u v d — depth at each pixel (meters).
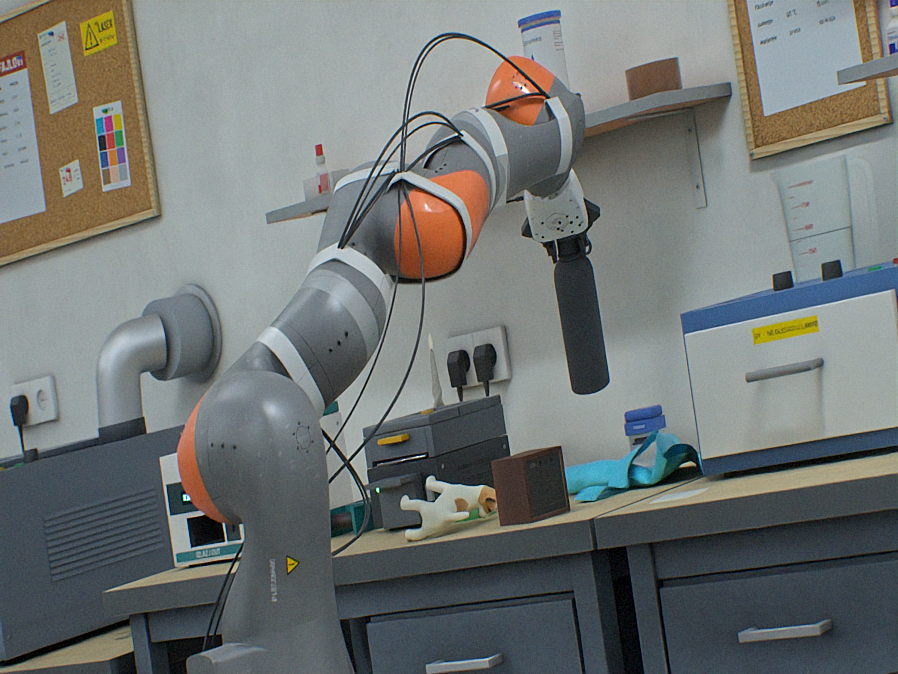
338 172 4.544
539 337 4.392
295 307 3.370
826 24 3.883
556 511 3.643
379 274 3.428
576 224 3.996
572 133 3.773
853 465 3.316
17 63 5.357
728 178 4.063
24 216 5.398
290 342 3.349
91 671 4.314
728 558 3.347
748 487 3.363
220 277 4.979
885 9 3.818
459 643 3.713
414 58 4.535
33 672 4.435
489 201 3.612
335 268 3.396
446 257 3.478
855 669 3.210
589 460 4.340
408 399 4.640
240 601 3.233
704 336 3.543
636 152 4.193
